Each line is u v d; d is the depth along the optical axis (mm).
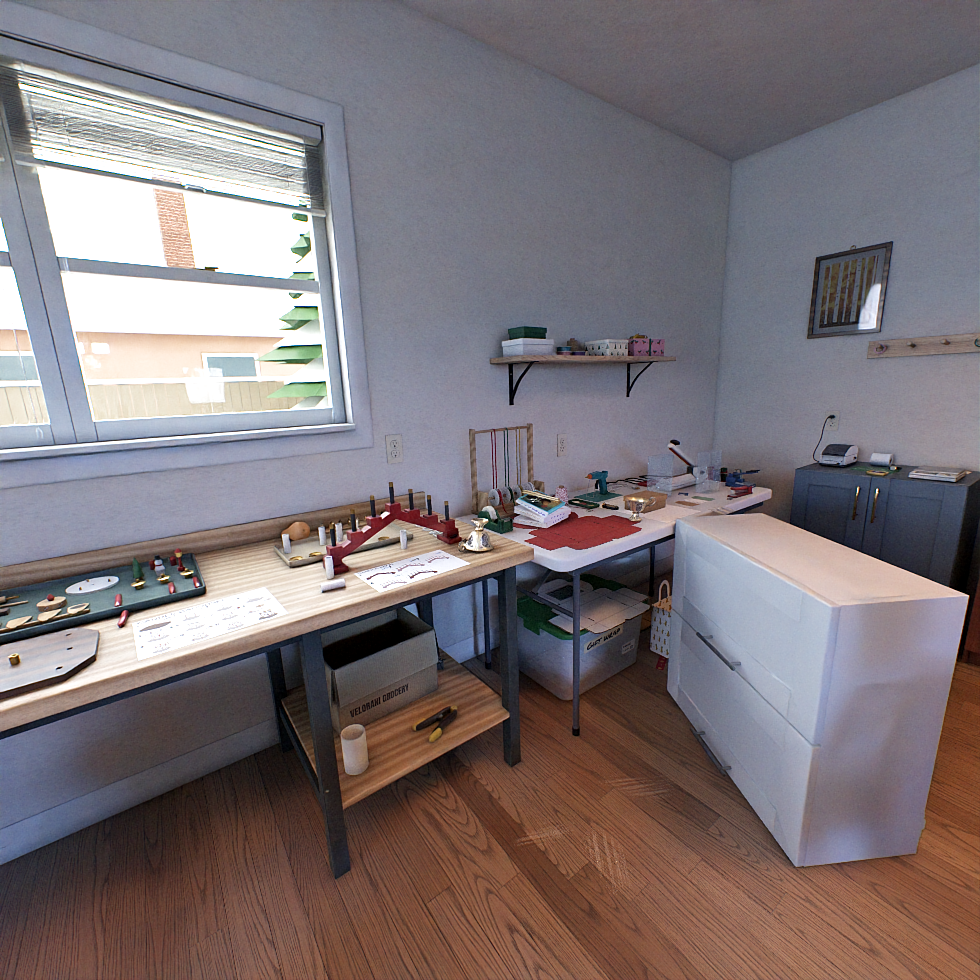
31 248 1247
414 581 1222
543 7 1673
